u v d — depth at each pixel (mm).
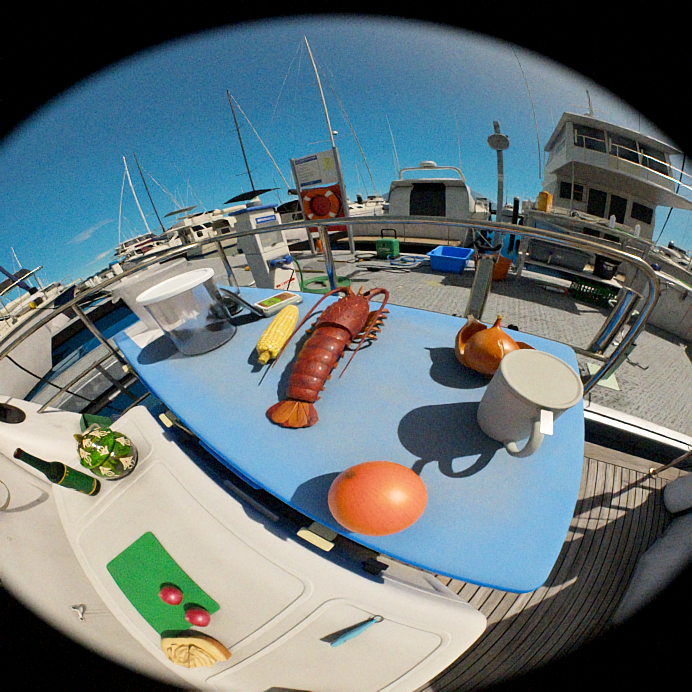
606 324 340
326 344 321
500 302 1539
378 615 148
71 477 269
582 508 407
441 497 185
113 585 138
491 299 1588
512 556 114
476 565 118
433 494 190
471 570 115
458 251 2316
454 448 227
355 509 137
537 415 155
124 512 292
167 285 381
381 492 141
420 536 156
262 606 167
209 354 440
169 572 197
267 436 273
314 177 2335
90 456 287
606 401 705
